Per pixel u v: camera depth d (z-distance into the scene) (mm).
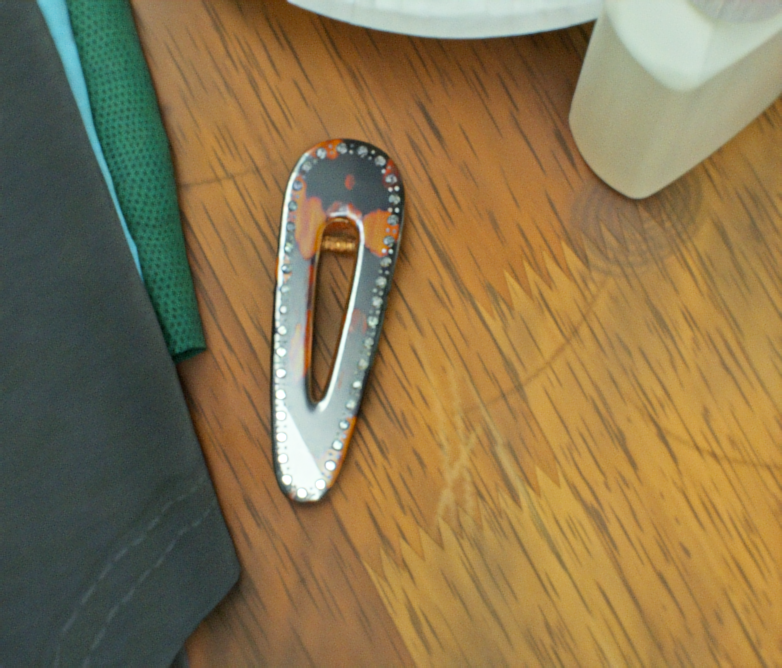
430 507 442
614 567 440
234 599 438
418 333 449
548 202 454
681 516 442
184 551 428
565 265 452
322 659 436
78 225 423
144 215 444
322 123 457
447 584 439
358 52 460
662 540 441
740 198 455
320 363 447
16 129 425
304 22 461
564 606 439
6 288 423
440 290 451
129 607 426
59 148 425
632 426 446
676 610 439
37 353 423
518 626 438
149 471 425
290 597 439
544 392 447
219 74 459
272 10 462
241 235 452
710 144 442
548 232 453
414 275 451
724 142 452
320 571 440
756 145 457
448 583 439
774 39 388
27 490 425
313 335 449
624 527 442
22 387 423
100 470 424
